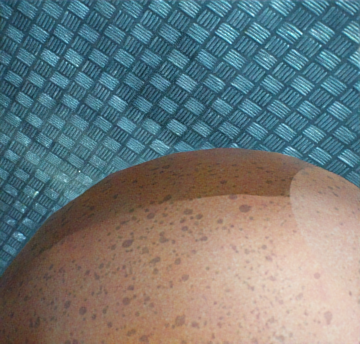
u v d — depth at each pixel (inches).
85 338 4.23
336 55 57.15
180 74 63.20
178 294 4.15
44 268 4.60
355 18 54.76
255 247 4.21
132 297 4.20
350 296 4.20
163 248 4.28
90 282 4.34
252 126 64.07
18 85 70.38
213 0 57.75
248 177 4.54
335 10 54.89
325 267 4.21
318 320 4.12
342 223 4.40
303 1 55.29
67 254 4.52
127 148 70.71
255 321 4.08
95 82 66.94
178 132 67.31
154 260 4.26
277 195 4.43
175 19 59.98
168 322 4.11
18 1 64.20
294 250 4.22
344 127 60.98
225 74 61.66
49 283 4.49
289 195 4.44
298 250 4.23
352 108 59.60
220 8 57.98
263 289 4.12
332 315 4.14
